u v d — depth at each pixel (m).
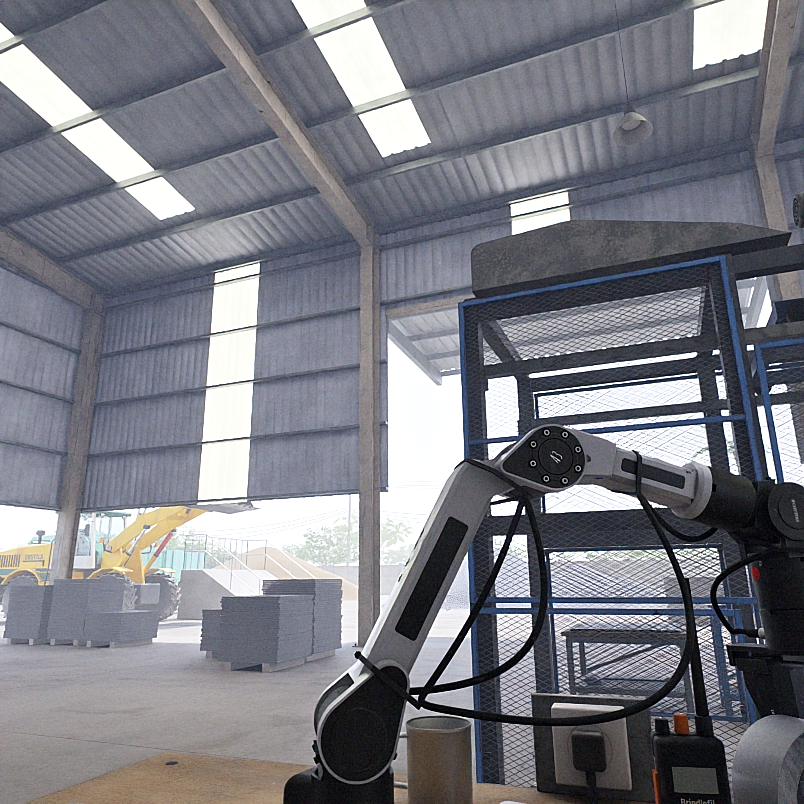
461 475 0.571
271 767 0.880
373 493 11.357
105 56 9.437
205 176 11.687
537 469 0.563
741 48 8.927
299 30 8.895
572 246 3.147
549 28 8.725
